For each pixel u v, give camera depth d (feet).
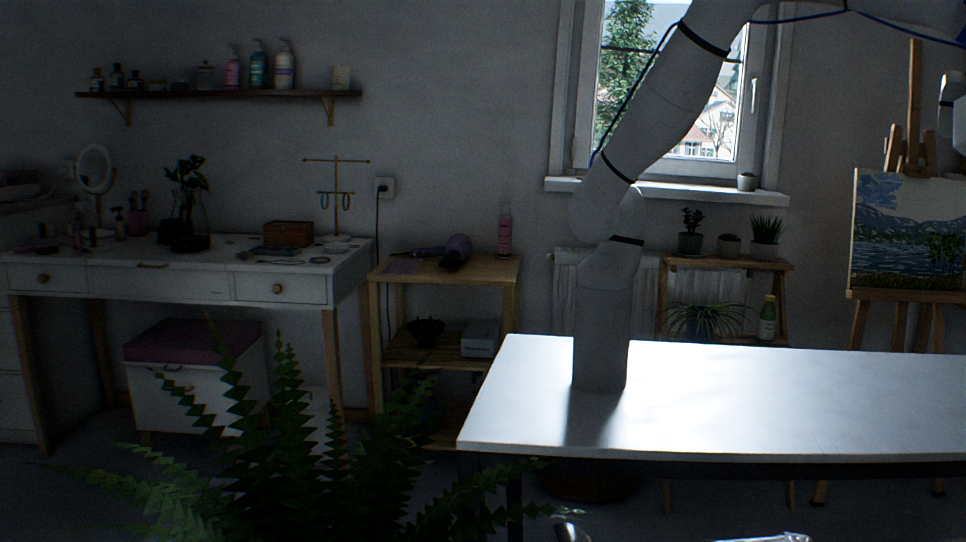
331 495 1.255
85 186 6.155
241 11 6.569
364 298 7.582
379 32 7.041
